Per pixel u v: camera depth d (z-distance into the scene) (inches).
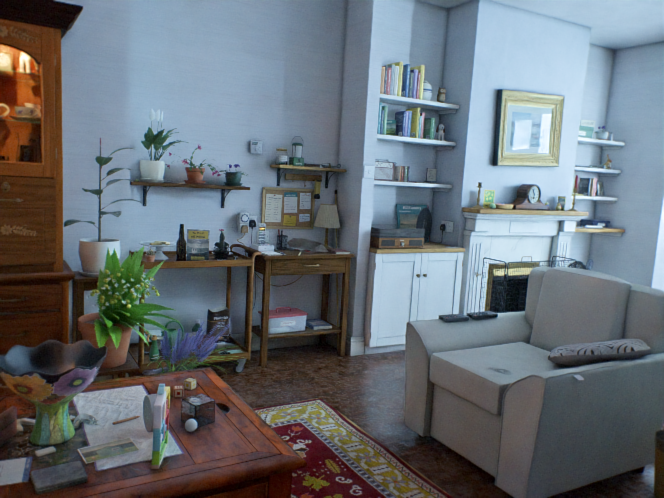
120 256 132.72
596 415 96.06
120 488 59.63
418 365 113.25
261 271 154.37
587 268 221.04
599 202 235.56
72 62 122.50
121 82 127.73
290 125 164.56
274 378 146.22
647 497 100.48
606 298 109.19
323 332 163.26
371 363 162.55
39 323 109.18
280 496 68.21
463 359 106.63
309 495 93.51
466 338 117.58
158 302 152.78
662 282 220.68
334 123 171.55
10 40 102.47
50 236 109.86
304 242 167.41
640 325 106.52
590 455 97.95
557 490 95.10
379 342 169.64
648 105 217.86
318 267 158.91
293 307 173.33
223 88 153.47
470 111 178.73
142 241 143.15
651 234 217.40
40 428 67.95
